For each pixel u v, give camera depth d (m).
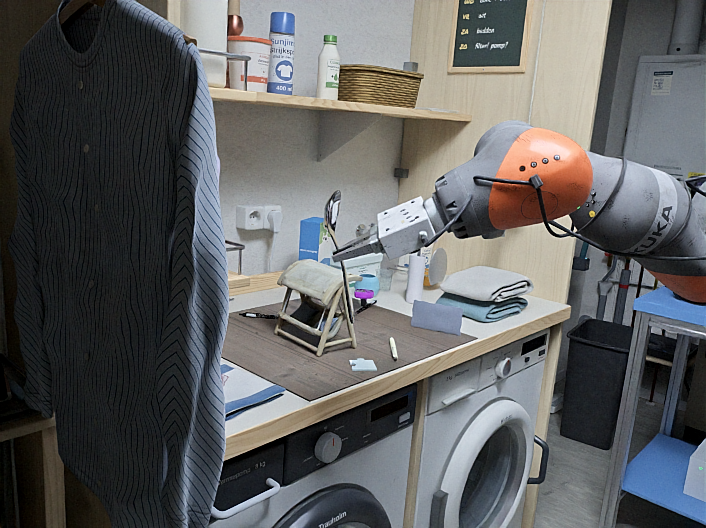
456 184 0.852
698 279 0.955
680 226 0.898
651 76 2.999
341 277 1.265
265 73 1.434
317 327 1.290
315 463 1.158
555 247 1.811
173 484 0.662
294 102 1.413
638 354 1.986
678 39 2.990
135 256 0.675
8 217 1.196
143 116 0.638
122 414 0.742
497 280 1.611
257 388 1.068
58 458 1.039
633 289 3.433
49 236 0.855
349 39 1.869
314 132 1.840
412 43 2.070
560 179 0.809
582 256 3.056
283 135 1.757
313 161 1.861
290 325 1.440
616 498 2.090
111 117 0.682
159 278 0.644
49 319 0.881
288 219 1.834
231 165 1.648
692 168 2.923
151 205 0.637
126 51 0.651
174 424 0.660
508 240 1.912
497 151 0.844
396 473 1.378
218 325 0.631
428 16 2.016
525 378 1.779
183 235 0.604
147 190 0.642
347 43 1.866
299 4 1.706
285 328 1.417
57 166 0.794
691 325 1.871
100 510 1.057
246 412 1.007
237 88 1.421
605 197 0.898
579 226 0.948
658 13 3.191
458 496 1.518
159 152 0.619
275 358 1.234
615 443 2.070
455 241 2.044
